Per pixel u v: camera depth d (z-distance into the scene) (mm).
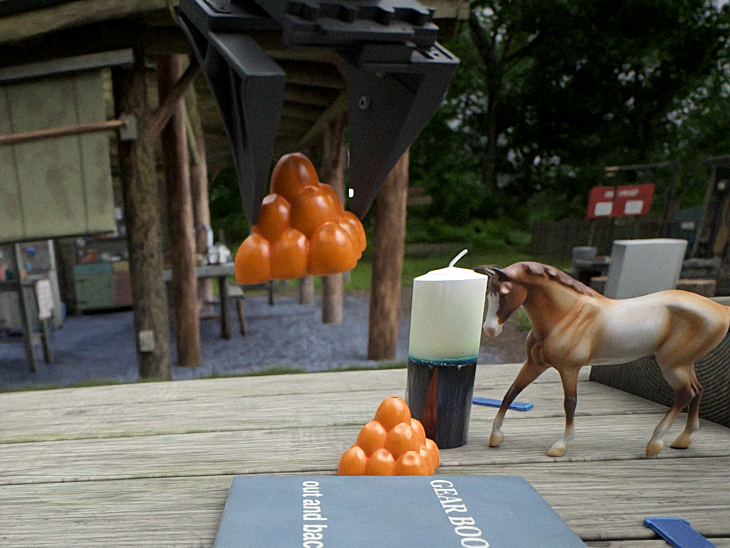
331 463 523
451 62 290
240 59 277
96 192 3436
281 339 6187
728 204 6872
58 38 3231
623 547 350
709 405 544
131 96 3316
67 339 7734
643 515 384
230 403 748
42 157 3387
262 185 320
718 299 667
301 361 4967
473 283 472
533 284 441
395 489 423
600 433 538
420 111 308
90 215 3487
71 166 3395
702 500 396
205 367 5070
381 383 783
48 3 2967
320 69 5311
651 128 23521
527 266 435
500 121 18099
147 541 414
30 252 8522
